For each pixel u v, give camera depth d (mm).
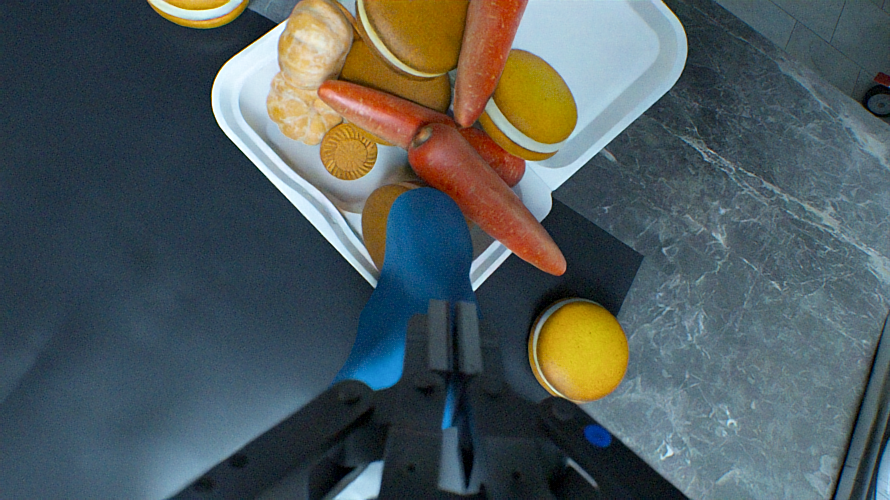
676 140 497
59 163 374
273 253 396
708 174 498
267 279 392
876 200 540
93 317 361
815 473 468
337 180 414
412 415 125
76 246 366
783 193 515
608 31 369
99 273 367
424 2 322
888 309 519
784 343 485
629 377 444
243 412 373
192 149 396
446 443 400
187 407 365
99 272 367
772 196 511
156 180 386
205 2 386
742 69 531
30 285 356
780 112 532
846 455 479
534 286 438
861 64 1823
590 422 130
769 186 512
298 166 409
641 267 465
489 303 427
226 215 393
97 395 354
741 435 458
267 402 378
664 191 484
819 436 476
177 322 373
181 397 366
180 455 359
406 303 224
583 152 387
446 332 156
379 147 426
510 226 345
